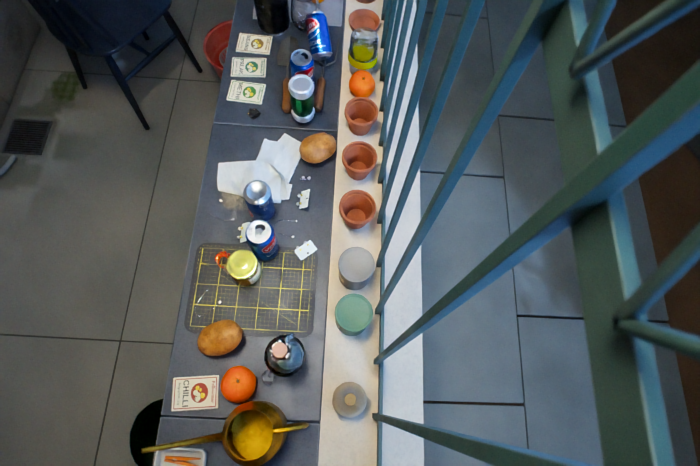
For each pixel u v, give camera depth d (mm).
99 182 2041
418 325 491
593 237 184
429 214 471
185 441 798
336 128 1182
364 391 894
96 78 2243
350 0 1353
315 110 1182
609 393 167
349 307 929
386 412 939
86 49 1757
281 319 988
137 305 1856
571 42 210
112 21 1817
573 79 206
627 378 157
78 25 1797
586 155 192
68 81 2221
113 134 2136
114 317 1831
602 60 172
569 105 209
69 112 2161
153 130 2160
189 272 1013
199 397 917
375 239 1078
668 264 130
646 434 146
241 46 1251
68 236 1938
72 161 2068
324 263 1046
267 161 1122
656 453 142
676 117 125
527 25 235
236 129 1157
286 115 1184
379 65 1270
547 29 234
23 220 1948
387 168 1150
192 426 900
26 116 2135
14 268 1869
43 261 1890
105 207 2000
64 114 2154
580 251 193
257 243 925
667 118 129
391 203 1115
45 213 1967
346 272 955
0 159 2043
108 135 2132
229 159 1124
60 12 1562
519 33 246
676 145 137
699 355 116
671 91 128
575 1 214
